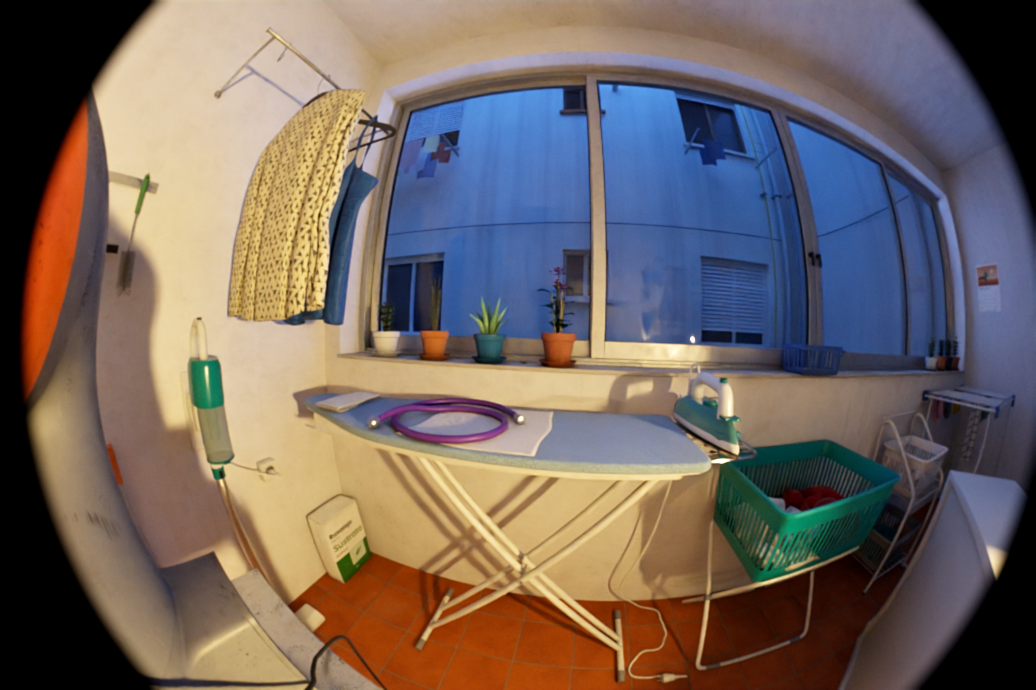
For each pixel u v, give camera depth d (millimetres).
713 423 539
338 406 637
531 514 919
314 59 552
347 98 408
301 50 468
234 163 453
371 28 658
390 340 995
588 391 871
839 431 715
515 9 698
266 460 671
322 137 438
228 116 348
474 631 720
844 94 544
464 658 585
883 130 503
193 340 411
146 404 259
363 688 97
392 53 869
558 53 823
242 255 476
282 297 459
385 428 572
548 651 644
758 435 785
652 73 866
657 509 850
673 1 531
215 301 507
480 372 920
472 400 830
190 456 384
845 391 707
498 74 961
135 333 231
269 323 736
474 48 869
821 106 617
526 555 720
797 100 674
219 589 58
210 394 384
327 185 423
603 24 761
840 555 375
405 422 627
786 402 763
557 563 915
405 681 431
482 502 945
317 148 442
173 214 296
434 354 959
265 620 117
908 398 608
